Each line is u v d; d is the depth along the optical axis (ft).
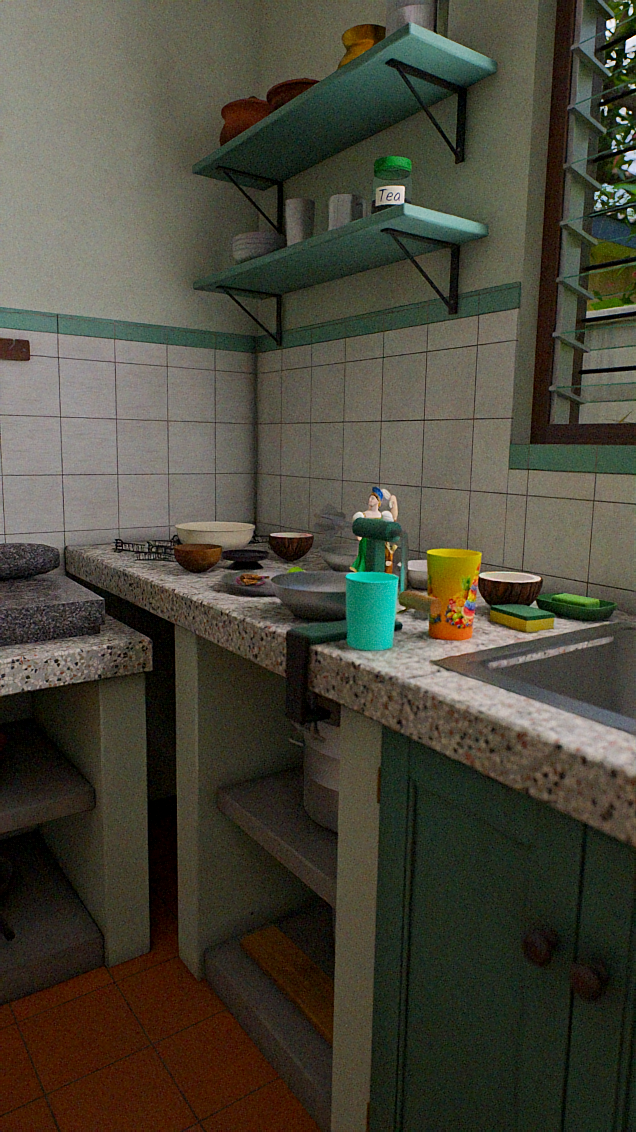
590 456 4.379
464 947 2.957
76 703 5.461
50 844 6.386
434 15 4.537
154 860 6.720
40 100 5.953
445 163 5.184
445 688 2.868
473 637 3.647
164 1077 4.427
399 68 4.622
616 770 2.197
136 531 6.880
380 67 4.675
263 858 5.395
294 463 6.951
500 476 4.952
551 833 2.531
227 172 6.458
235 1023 4.849
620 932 2.338
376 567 3.692
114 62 6.239
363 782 3.460
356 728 3.474
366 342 5.975
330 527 3.949
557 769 2.370
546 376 4.826
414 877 3.176
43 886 5.884
